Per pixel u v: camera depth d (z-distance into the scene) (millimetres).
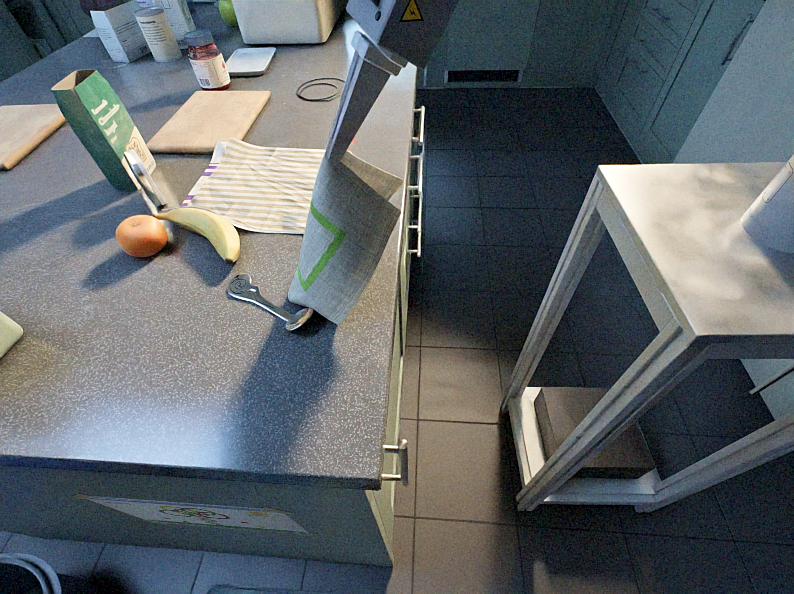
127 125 643
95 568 1081
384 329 464
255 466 367
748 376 1391
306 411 400
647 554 1061
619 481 1045
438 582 1036
